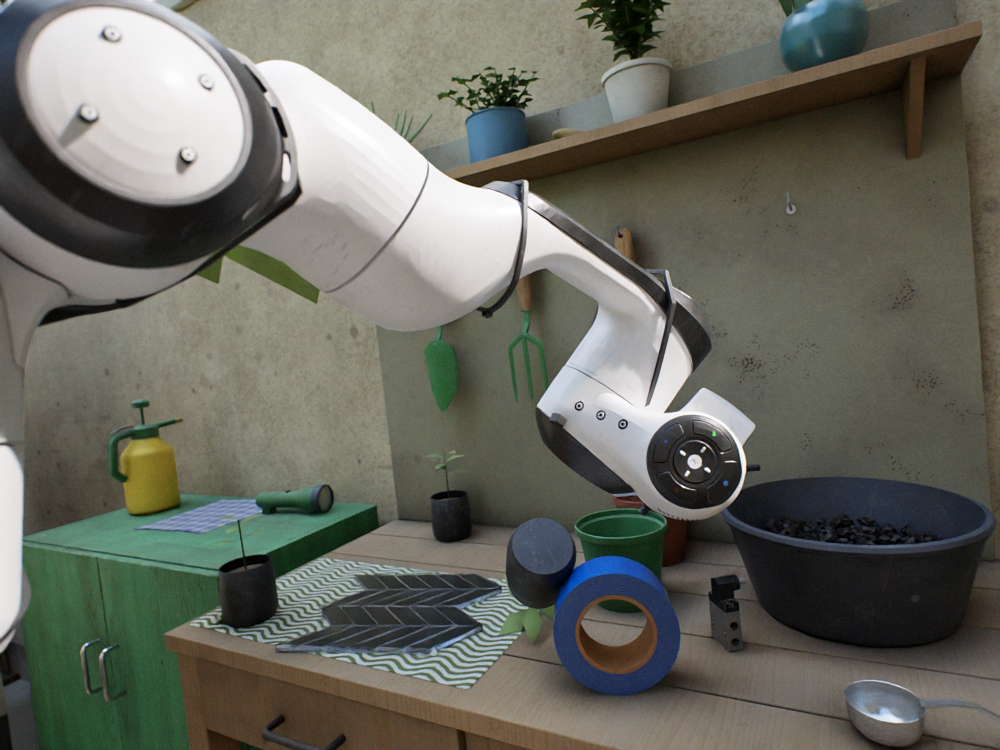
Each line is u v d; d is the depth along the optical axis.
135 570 1.170
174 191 0.219
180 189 0.220
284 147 0.281
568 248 0.433
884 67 0.756
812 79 0.777
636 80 0.897
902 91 0.831
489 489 1.237
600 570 0.632
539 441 1.170
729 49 0.975
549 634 0.770
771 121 0.923
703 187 0.980
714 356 0.996
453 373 1.198
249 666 0.802
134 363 1.886
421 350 1.290
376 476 1.434
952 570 0.629
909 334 0.862
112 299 0.302
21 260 0.251
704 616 0.774
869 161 0.866
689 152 0.986
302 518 1.354
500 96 1.042
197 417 1.754
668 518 0.929
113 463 1.512
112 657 1.244
